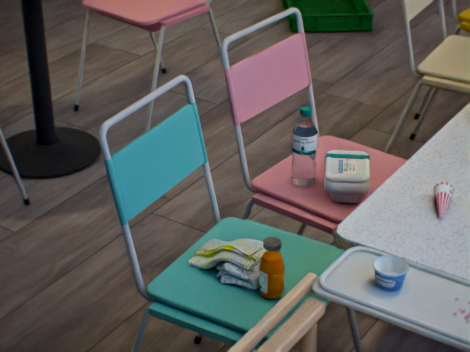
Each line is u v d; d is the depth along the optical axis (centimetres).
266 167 359.2
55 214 330.4
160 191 219.3
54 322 278.5
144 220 326.9
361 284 162.5
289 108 403.9
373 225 184.1
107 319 279.6
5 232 320.5
